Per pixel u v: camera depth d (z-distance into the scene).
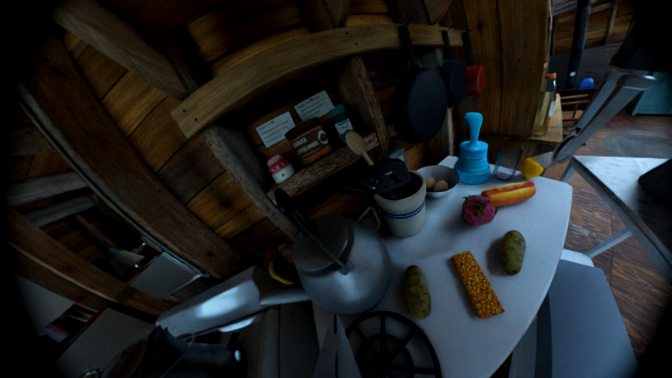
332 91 0.369
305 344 0.233
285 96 0.326
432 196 0.324
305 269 0.161
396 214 0.248
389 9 0.280
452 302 0.140
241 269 0.400
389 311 0.169
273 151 0.376
